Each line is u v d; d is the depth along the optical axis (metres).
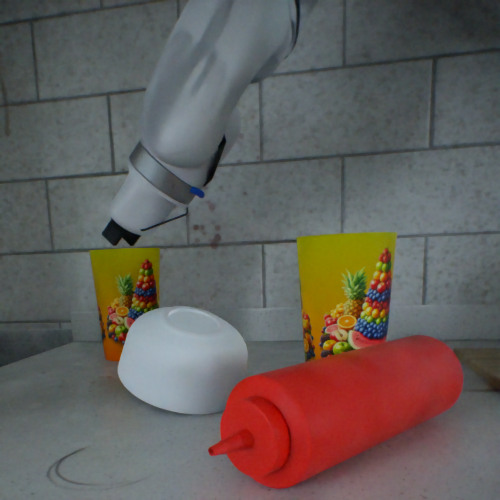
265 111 0.634
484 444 0.292
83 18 0.656
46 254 0.731
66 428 0.350
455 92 0.588
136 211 0.517
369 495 0.235
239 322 0.687
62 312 0.744
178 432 0.333
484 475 0.252
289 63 0.617
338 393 0.241
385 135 0.611
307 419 0.222
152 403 0.360
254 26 0.403
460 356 0.509
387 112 0.606
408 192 0.619
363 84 0.606
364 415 0.248
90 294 0.730
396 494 0.235
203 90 0.421
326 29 0.602
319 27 0.603
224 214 0.669
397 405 0.269
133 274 0.556
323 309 0.405
